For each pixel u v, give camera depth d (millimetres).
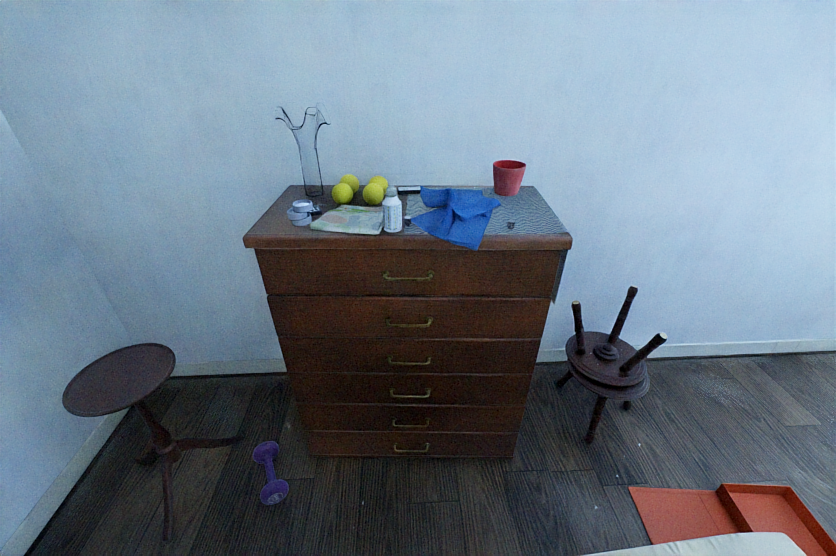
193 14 1129
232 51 1185
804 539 1300
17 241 1284
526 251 990
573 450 1592
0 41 1141
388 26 1170
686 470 1518
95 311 1601
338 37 1179
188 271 1614
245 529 1337
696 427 1686
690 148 1432
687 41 1235
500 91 1289
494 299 1072
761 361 2030
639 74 1282
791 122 1398
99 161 1347
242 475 1503
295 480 1486
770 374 1952
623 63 1261
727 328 1970
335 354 1200
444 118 1327
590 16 1183
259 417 1734
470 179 1454
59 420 1421
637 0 1166
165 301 1693
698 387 1879
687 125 1384
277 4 1126
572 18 1184
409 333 1145
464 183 1462
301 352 1197
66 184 1386
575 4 1164
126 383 1158
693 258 1713
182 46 1171
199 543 1300
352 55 1208
